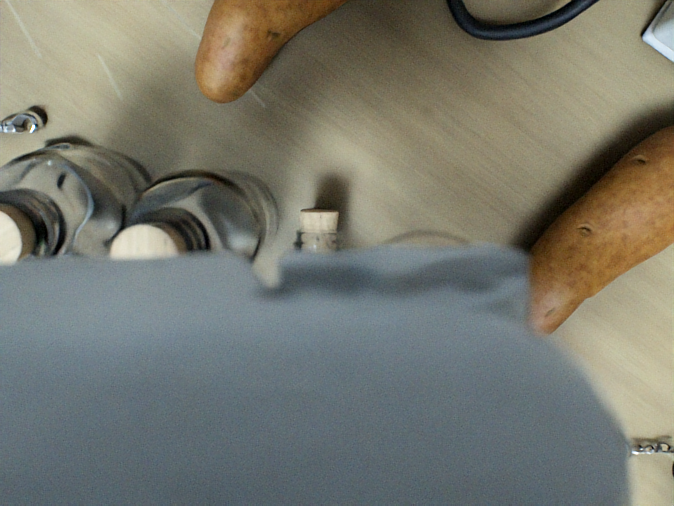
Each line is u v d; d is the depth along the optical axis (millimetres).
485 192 208
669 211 176
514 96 202
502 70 200
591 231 184
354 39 199
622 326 216
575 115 203
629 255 185
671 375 219
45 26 198
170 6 197
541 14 197
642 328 216
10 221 108
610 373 219
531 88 201
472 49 199
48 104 203
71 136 205
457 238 211
